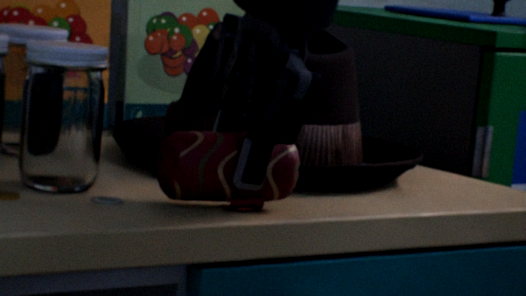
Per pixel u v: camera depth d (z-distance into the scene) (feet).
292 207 3.735
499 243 4.096
